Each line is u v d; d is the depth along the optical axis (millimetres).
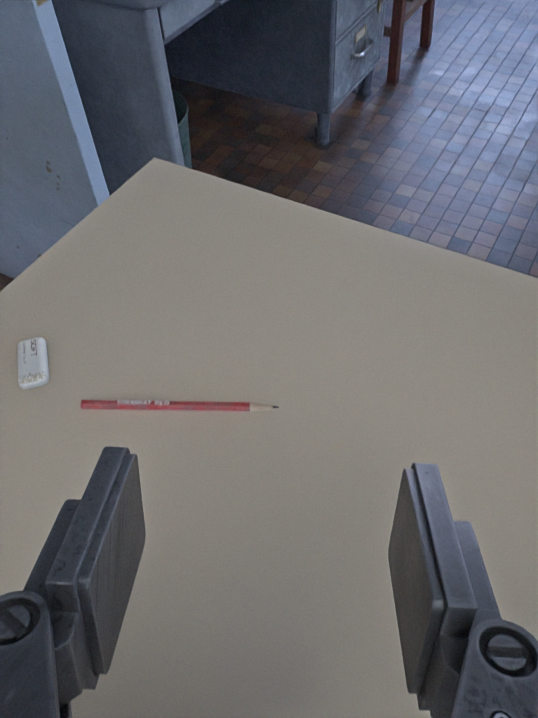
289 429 427
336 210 1807
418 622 118
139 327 493
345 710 320
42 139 1168
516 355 458
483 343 466
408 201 1818
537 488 391
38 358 462
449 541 118
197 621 351
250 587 361
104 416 441
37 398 454
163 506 396
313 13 1707
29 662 97
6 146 1245
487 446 412
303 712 320
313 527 382
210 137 2078
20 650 99
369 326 482
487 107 2114
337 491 396
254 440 423
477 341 468
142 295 515
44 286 527
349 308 495
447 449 412
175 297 512
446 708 109
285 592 358
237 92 2027
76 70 1250
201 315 498
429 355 462
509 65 2285
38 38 984
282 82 1914
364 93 2192
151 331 490
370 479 401
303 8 1711
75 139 1118
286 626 347
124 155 1363
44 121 1126
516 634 105
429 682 115
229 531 383
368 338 475
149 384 457
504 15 2541
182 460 416
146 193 602
